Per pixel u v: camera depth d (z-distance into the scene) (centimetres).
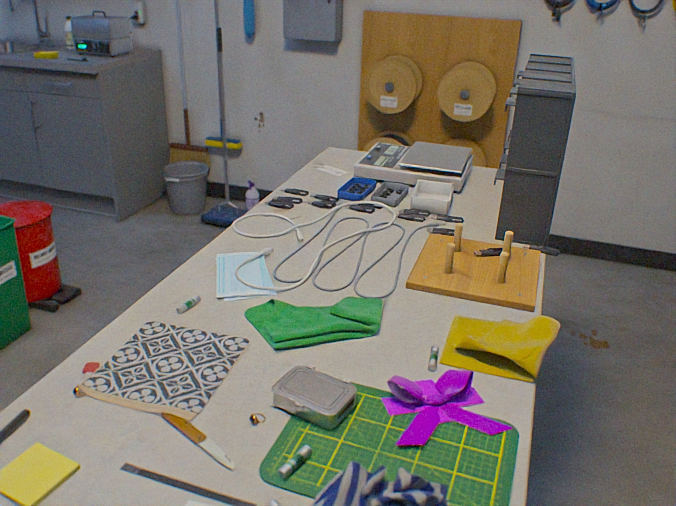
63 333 255.1
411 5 309.6
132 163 360.0
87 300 279.2
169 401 85.5
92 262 312.4
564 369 242.3
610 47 287.6
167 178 356.5
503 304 111.3
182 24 355.3
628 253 325.1
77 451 76.9
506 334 102.2
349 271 122.3
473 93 296.3
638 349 255.8
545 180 128.5
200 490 72.0
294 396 83.3
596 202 320.0
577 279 310.2
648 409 221.6
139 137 362.0
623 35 283.7
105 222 357.4
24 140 355.8
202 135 382.2
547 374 239.2
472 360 96.3
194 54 360.8
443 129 326.4
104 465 75.0
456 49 307.1
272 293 113.4
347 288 116.2
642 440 207.1
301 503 70.8
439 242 132.1
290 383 85.8
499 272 115.8
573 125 307.9
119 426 81.3
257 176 381.5
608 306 286.9
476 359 96.5
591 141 308.2
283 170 373.7
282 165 372.5
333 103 345.3
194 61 362.7
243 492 72.0
